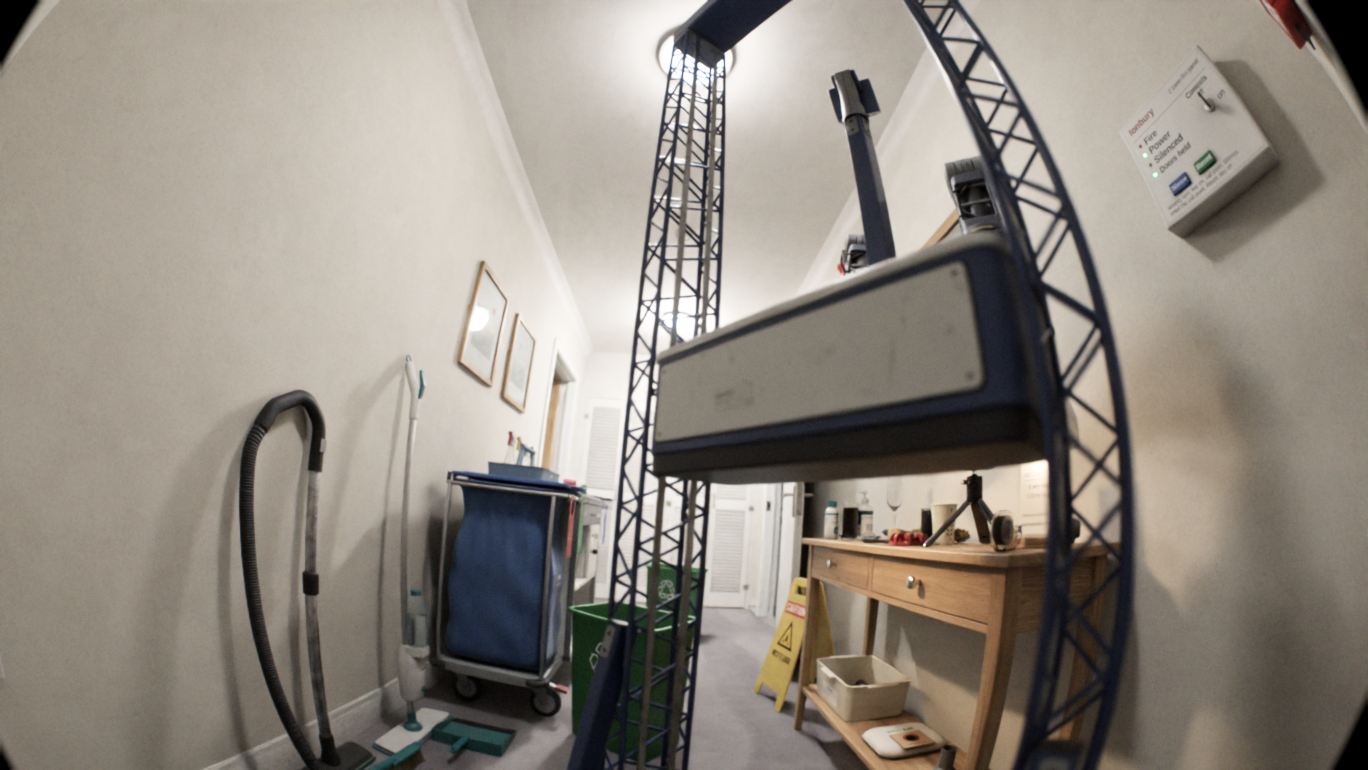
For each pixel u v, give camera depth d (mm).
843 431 358
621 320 3968
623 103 1688
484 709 1445
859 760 1193
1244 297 310
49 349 209
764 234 2579
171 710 370
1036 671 192
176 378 519
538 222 2568
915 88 1374
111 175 263
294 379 886
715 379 493
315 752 769
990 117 370
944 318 293
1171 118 349
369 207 1083
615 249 2867
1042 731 232
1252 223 259
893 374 322
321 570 982
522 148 1960
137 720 270
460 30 1226
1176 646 381
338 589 1050
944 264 300
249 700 609
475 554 1556
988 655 591
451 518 1853
